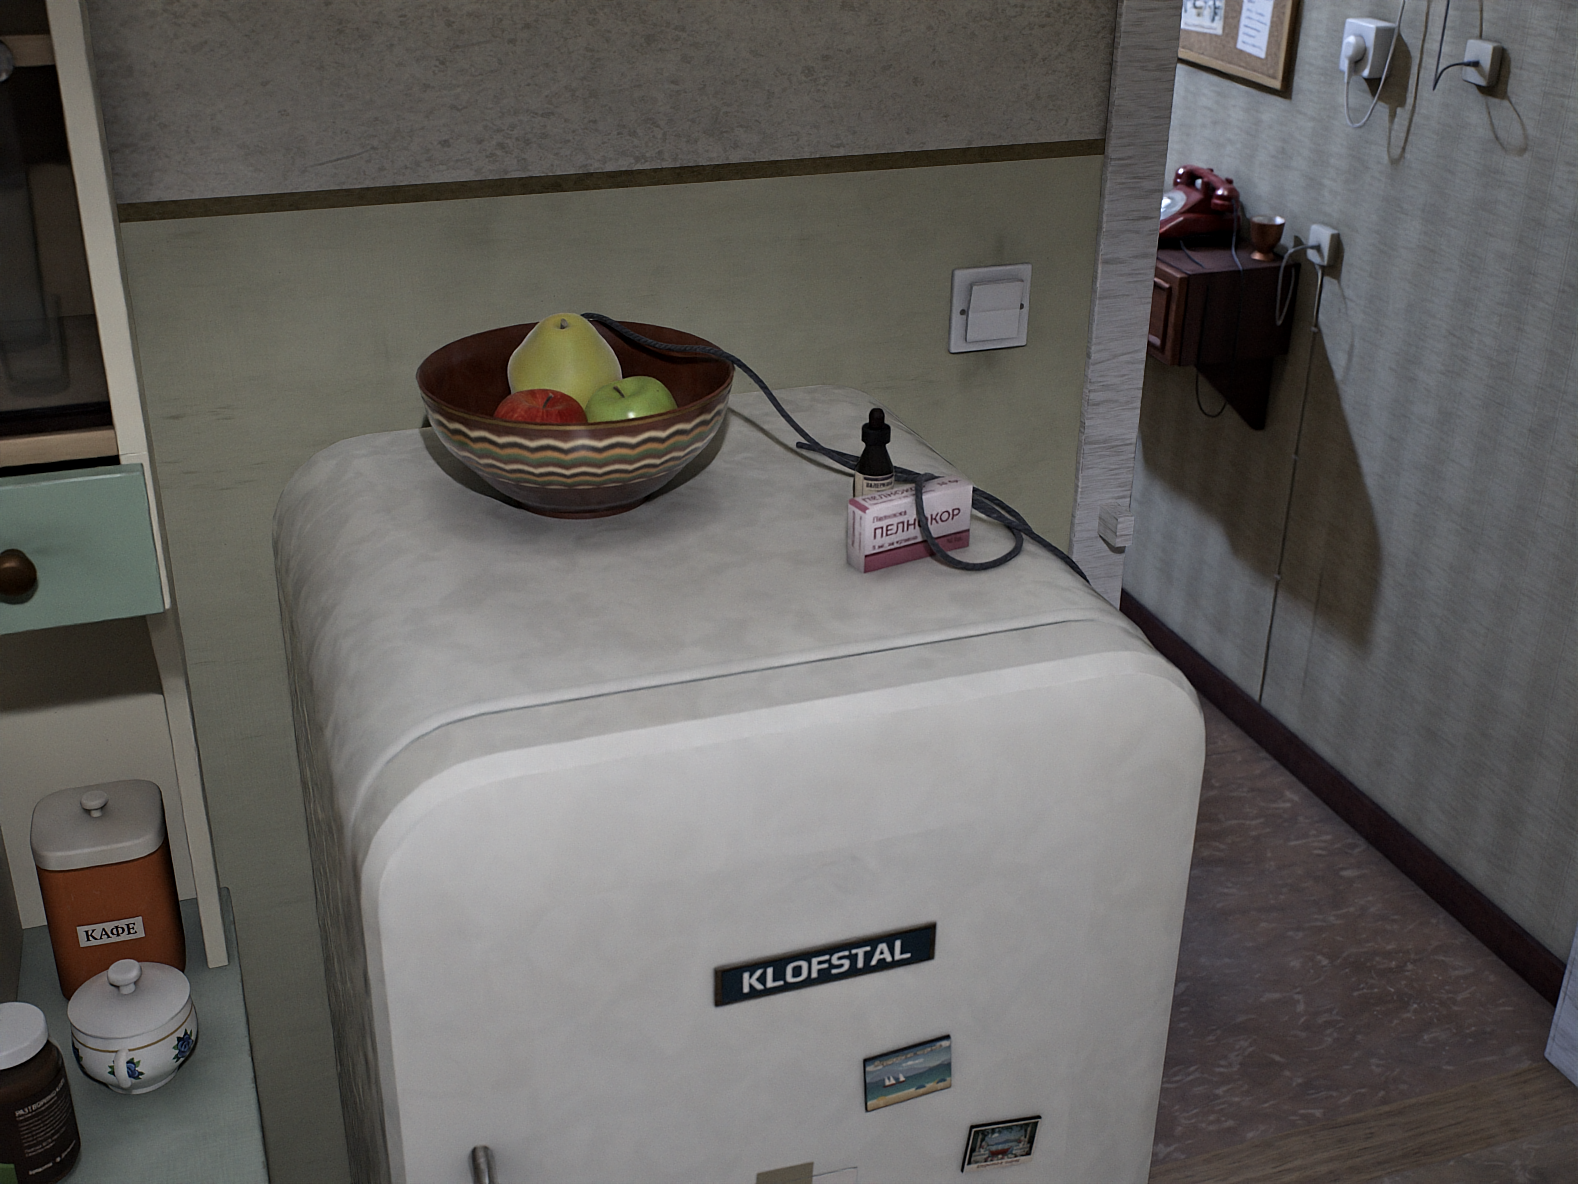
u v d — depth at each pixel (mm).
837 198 1591
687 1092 1145
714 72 1506
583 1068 1108
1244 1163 2495
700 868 1074
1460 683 2936
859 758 1085
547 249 1521
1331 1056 2696
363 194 1450
